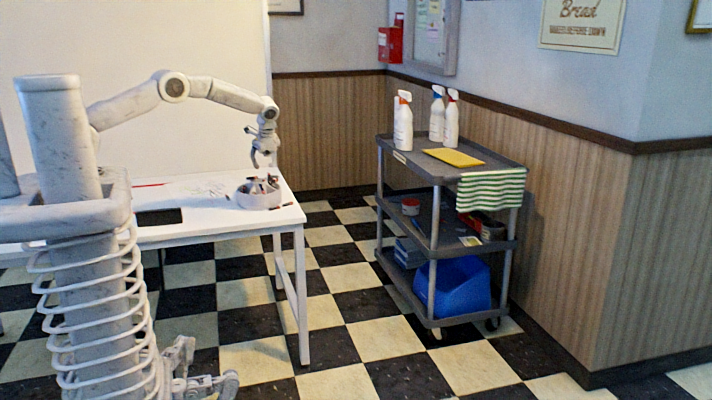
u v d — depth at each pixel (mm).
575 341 2062
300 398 2001
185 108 2340
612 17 1705
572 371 2100
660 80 1614
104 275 1345
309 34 3665
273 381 2095
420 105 3359
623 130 1712
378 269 3012
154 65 2239
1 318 2536
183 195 2149
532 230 2274
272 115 1757
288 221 1905
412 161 2175
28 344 2335
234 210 1984
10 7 2009
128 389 1431
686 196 1817
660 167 1734
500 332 2413
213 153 2449
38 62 2101
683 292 1991
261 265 3065
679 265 1931
